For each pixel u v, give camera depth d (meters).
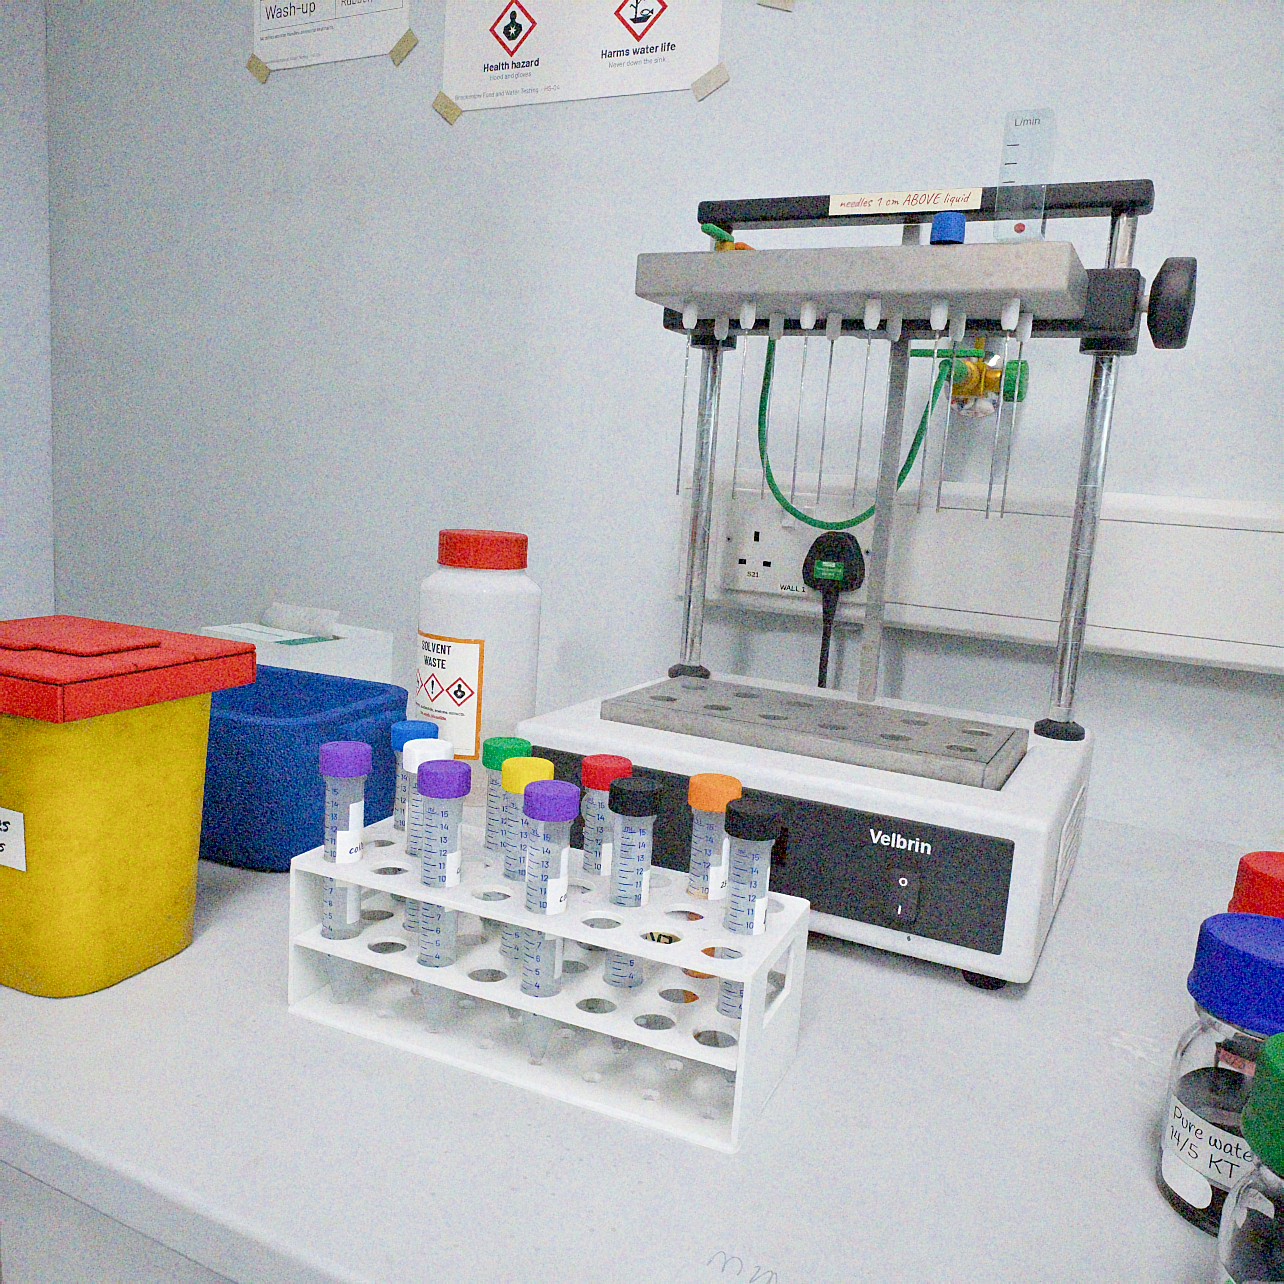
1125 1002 0.567
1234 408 0.819
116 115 1.302
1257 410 0.813
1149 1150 0.438
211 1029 0.481
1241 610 0.783
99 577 1.402
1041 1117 0.457
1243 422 0.818
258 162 1.213
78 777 0.479
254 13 1.192
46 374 1.399
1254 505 0.779
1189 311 0.621
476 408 1.119
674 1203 0.387
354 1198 0.379
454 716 0.800
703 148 0.982
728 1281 0.352
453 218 1.108
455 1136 0.417
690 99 0.983
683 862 0.623
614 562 1.067
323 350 1.200
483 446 1.120
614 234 1.030
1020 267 0.573
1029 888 0.541
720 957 0.488
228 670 0.536
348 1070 0.457
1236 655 0.787
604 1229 0.372
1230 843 0.851
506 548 0.801
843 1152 0.424
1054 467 0.880
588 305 1.050
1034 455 0.885
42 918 0.489
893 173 0.911
